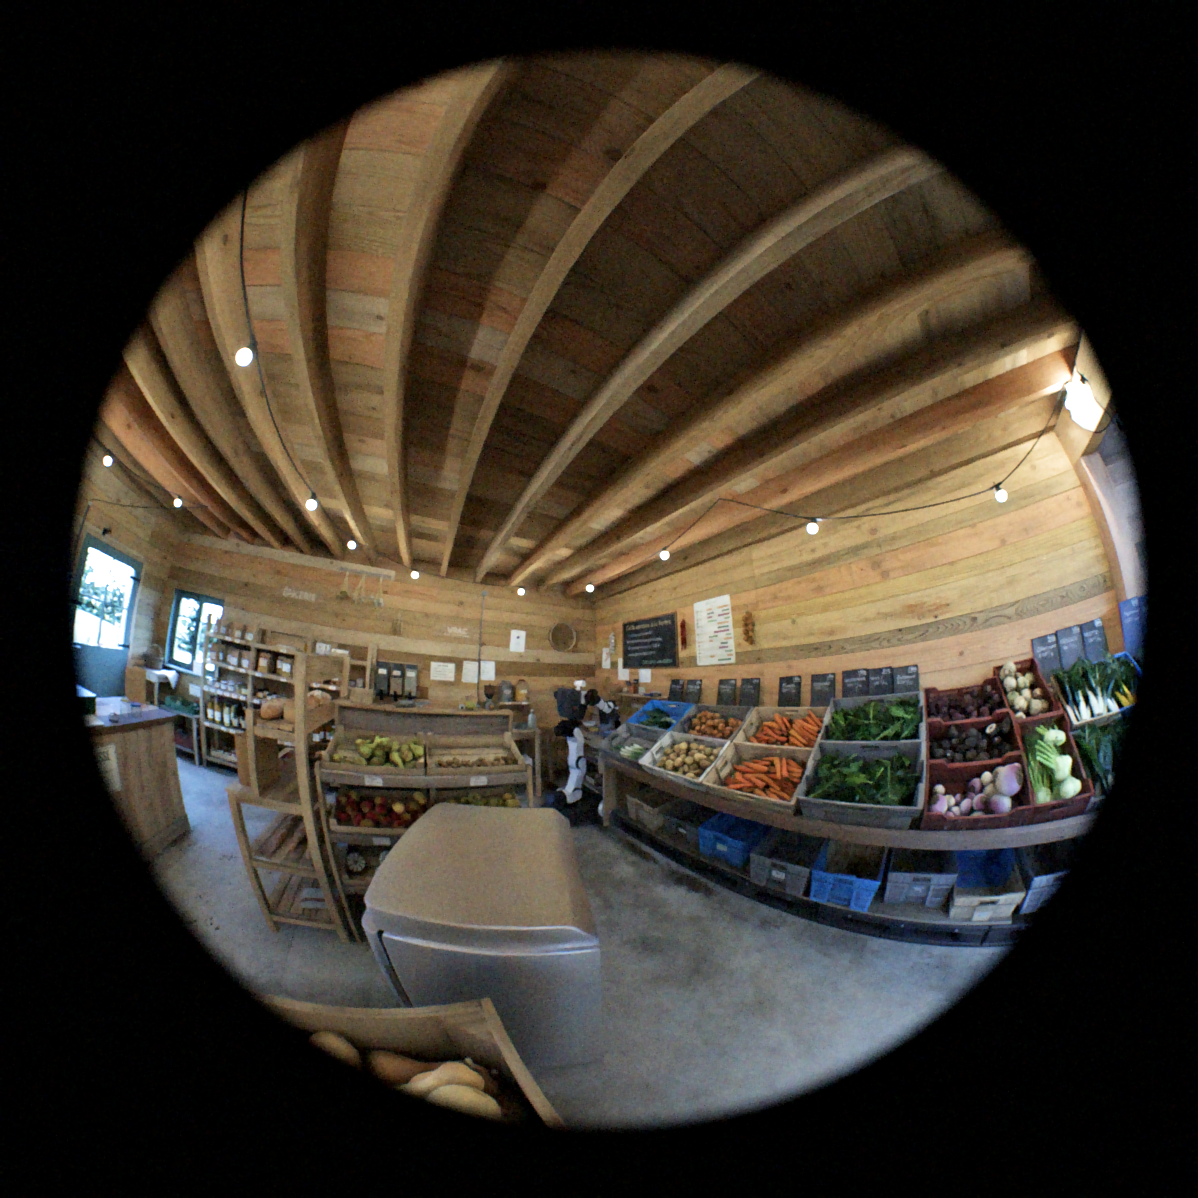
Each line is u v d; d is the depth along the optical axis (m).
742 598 2.536
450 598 3.459
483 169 0.245
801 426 1.214
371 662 2.488
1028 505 0.561
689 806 2.205
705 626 2.850
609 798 2.398
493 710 1.659
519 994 0.279
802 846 1.327
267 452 0.914
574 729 2.703
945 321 0.396
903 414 0.990
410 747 1.075
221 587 1.594
